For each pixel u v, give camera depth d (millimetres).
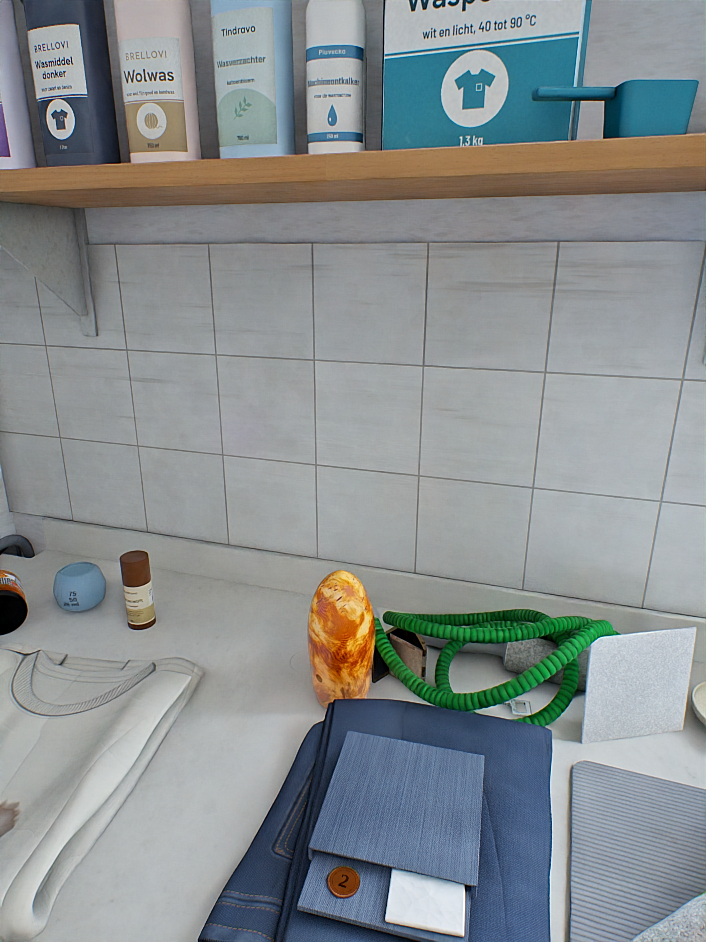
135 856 547
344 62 580
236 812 590
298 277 820
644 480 763
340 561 936
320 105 594
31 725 675
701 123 644
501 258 736
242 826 576
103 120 702
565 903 508
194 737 681
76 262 902
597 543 805
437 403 814
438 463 839
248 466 934
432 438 831
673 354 711
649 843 554
